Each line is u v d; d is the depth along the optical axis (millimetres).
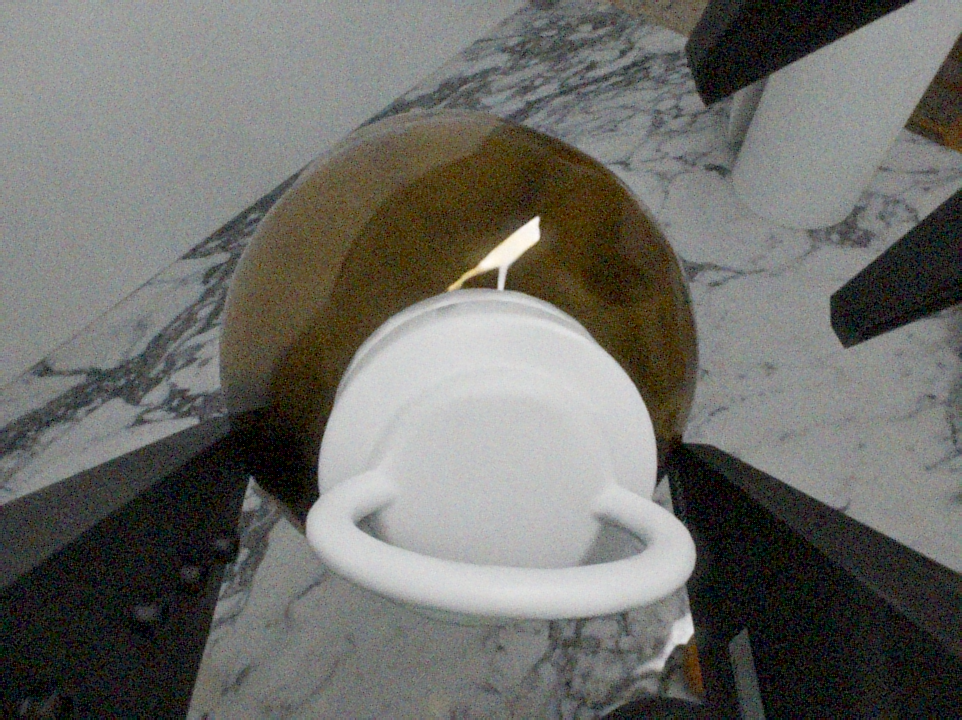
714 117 718
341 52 631
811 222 625
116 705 86
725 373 549
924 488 498
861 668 75
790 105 557
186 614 108
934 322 578
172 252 598
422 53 722
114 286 568
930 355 560
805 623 87
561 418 77
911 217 644
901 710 68
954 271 84
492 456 78
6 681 63
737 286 597
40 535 74
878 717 72
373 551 62
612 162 680
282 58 581
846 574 79
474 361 78
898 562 83
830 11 119
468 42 776
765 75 128
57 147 469
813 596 86
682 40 791
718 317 579
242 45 543
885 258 92
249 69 560
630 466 84
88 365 547
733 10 116
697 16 2074
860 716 75
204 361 550
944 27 473
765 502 103
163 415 524
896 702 69
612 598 61
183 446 112
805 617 87
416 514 79
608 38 792
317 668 430
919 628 66
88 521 79
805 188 596
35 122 449
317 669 429
